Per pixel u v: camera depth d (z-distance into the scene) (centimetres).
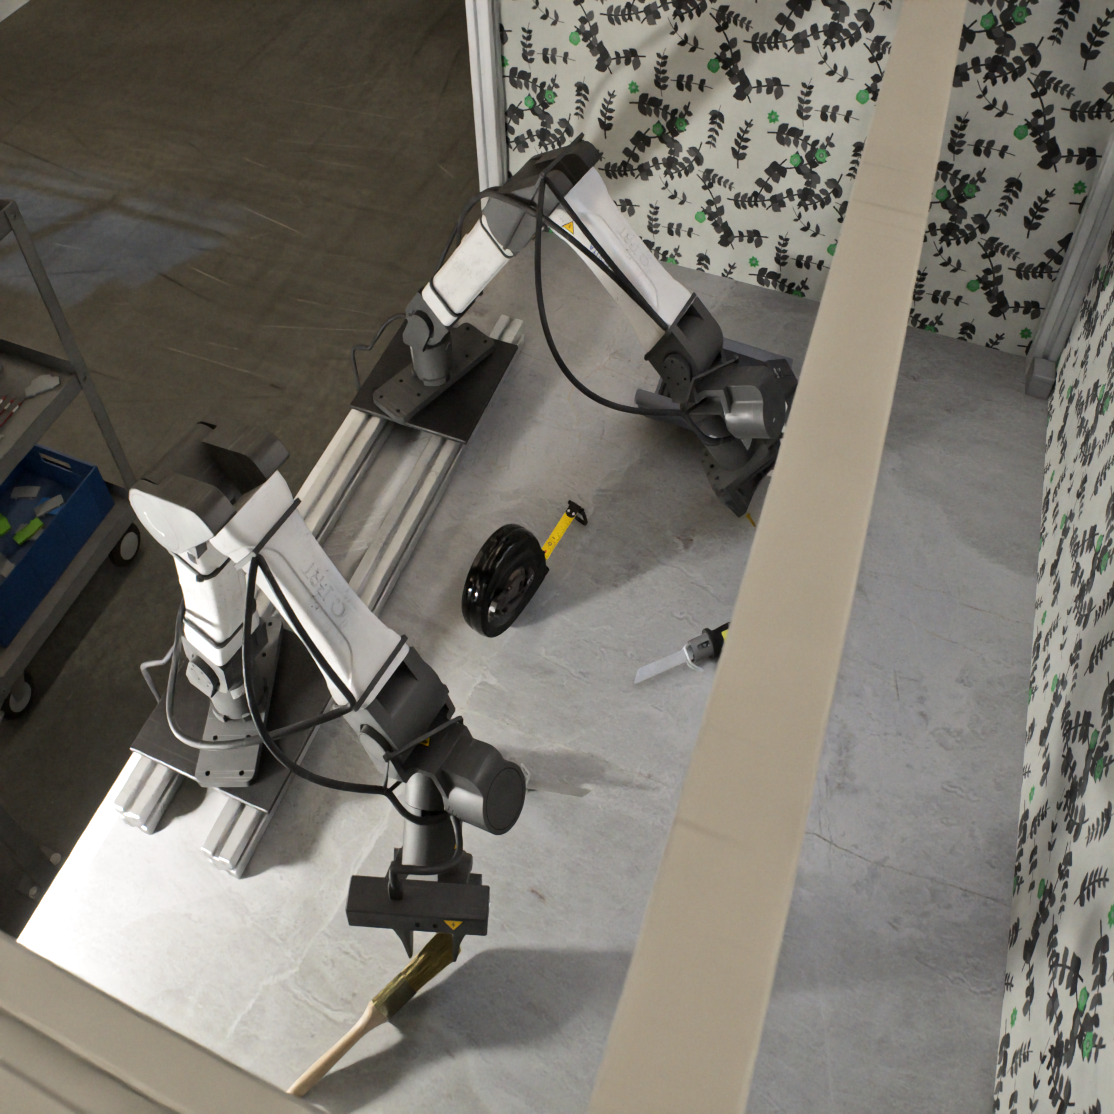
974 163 135.7
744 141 147.4
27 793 203.7
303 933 103.1
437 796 88.0
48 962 26.3
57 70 385.7
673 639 123.5
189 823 110.5
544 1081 94.4
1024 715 116.2
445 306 129.2
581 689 119.6
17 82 381.4
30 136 356.6
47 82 380.2
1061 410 136.3
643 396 136.7
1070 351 139.1
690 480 138.7
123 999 99.4
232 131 353.0
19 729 212.6
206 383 275.2
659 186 158.2
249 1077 24.6
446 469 136.9
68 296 300.0
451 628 125.1
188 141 350.1
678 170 155.0
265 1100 24.3
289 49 388.2
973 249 144.2
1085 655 98.9
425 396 141.3
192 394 272.8
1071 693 100.5
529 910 104.2
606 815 110.2
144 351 283.9
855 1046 95.5
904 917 102.7
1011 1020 93.2
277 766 109.2
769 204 152.7
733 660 29.5
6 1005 25.7
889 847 107.2
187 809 111.5
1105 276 127.7
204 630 97.1
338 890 105.8
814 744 27.9
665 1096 22.7
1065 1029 78.8
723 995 24.0
